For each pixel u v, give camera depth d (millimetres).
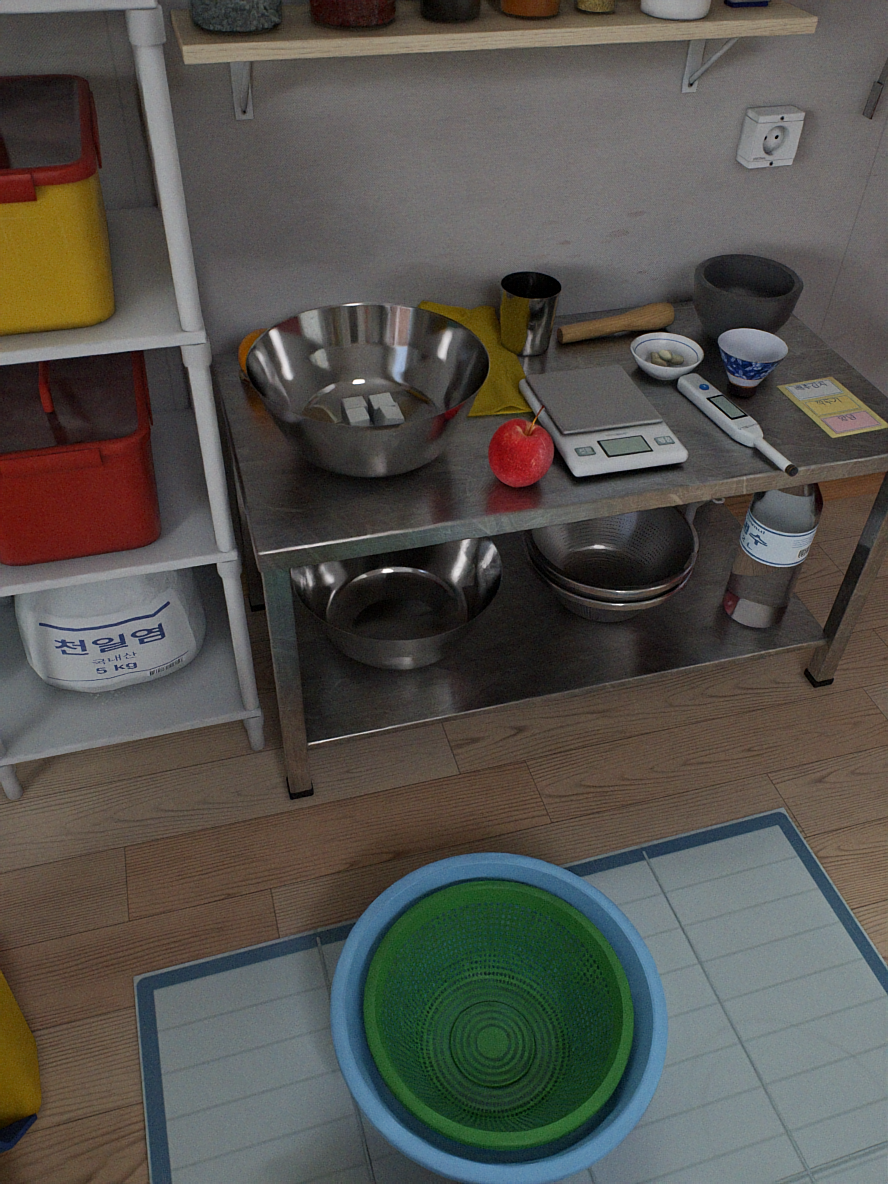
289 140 1238
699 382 1325
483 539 1480
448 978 1202
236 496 1506
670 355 1363
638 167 1390
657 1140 1079
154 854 1324
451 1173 942
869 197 1528
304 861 1322
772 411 1315
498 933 1188
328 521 1119
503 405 1287
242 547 1605
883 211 1552
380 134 1264
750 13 1170
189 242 948
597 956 1123
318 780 1419
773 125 1364
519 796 1409
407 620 1516
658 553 1571
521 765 1449
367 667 1447
